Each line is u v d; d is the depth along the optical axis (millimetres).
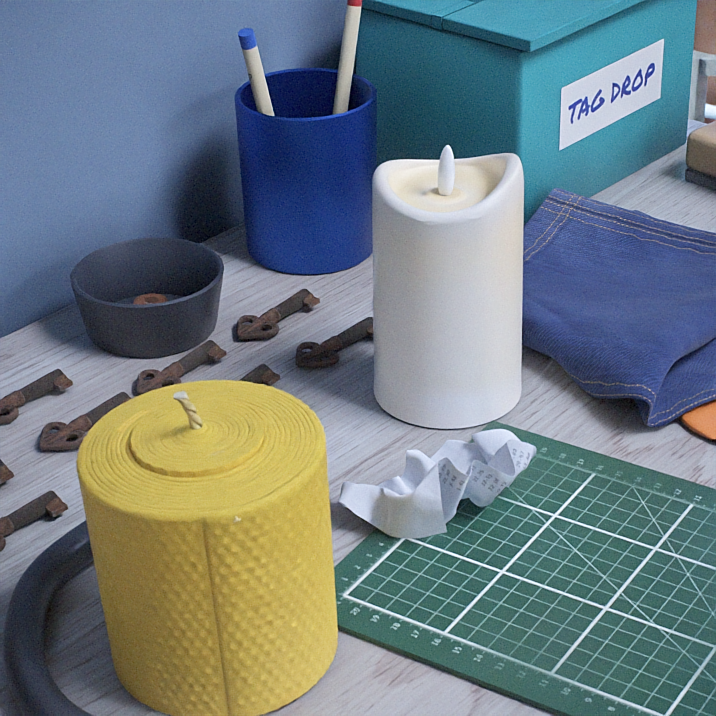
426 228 832
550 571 776
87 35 979
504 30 1015
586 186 1110
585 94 1075
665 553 785
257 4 1072
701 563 778
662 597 758
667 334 896
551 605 755
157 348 949
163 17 1017
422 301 851
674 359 887
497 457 806
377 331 885
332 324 982
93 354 959
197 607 670
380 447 872
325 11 1121
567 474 842
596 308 942
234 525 651
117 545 668
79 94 988
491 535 800
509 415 895
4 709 710
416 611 753
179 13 1026
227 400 705
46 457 871
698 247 1012
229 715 699
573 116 1072
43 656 718
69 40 970
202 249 990
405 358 872
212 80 1064
